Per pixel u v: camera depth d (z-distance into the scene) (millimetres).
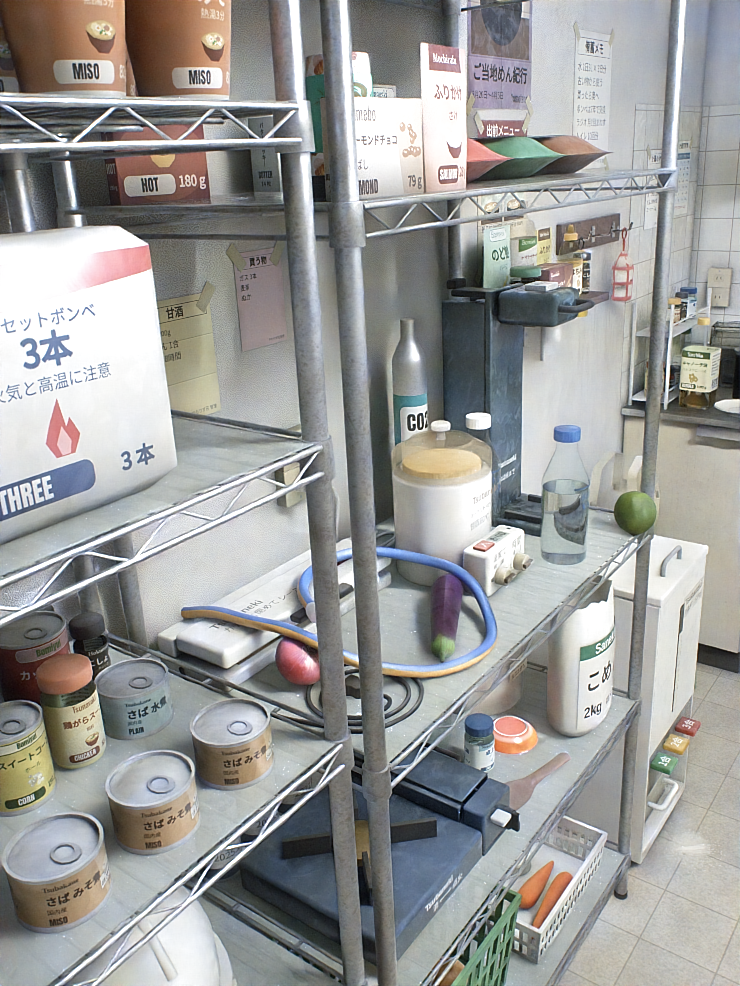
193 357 1234
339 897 983
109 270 619
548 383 2180
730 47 2638
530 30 1818
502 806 1380
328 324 1460
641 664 1712
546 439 2227
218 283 1250
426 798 1383
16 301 568
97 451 638
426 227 864
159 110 656
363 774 988
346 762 914
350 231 777
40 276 578
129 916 964
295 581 1299
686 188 2732
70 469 623
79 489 631
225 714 875
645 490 1585
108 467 648
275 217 1318
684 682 2012
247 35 1214
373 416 1608
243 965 1417
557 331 2171
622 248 2412
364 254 1505
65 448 616
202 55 629
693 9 2531
